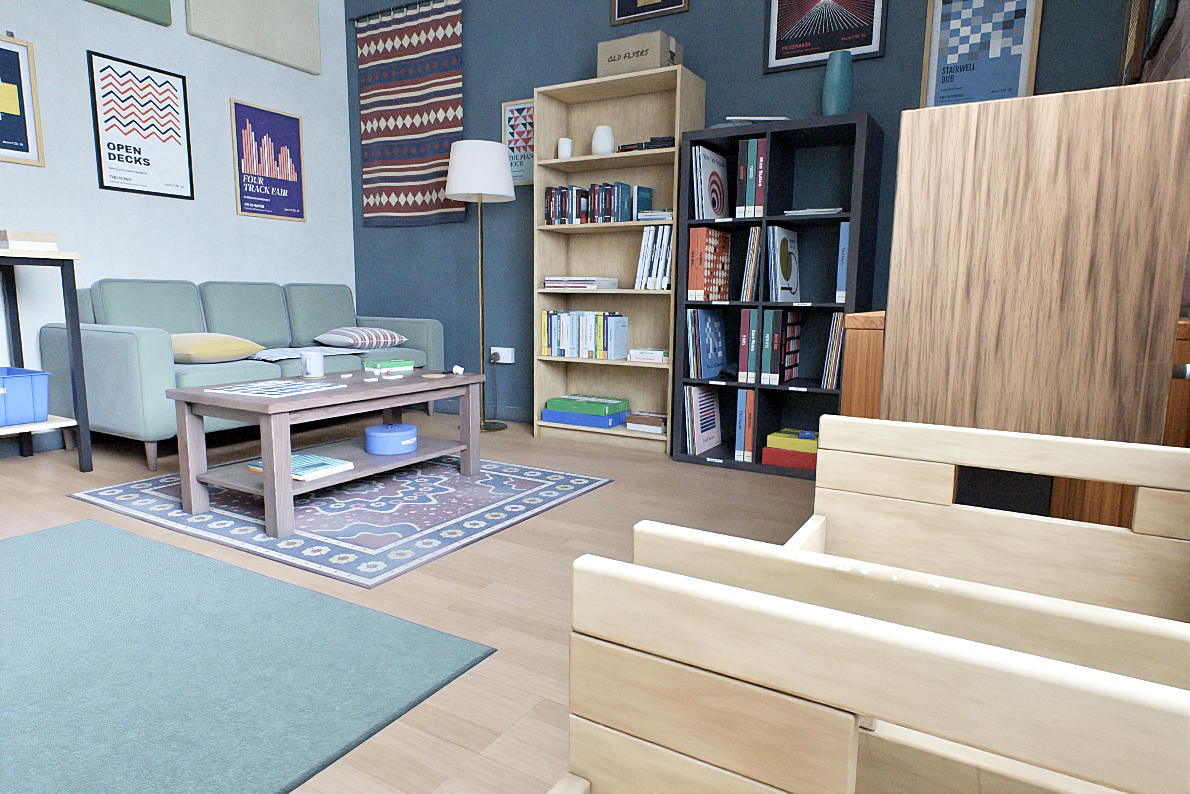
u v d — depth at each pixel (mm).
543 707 1330
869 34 3054
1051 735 203
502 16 3987
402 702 1331
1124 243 639
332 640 1563
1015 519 564
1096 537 538
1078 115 645
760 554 295
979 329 704
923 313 727
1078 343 664
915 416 742
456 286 4386
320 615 1682
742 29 3331
